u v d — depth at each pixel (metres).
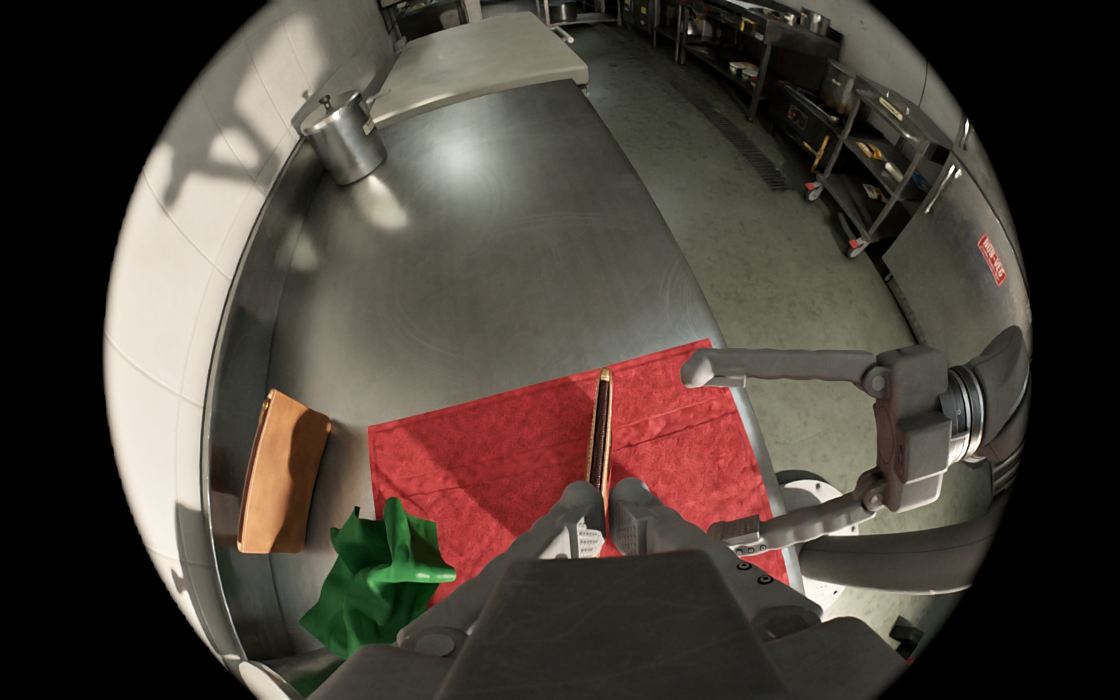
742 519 0.220
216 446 0.266
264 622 0.218
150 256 0.180
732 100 2.129
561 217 0.462
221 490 0.252
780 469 1.078
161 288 0.210
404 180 0.540
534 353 0.380
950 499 0.857
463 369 0.379
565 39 0.901
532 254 0.438
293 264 0.487
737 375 0.196
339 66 0.674
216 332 0.321
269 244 0.429
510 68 0.733
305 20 0.409
